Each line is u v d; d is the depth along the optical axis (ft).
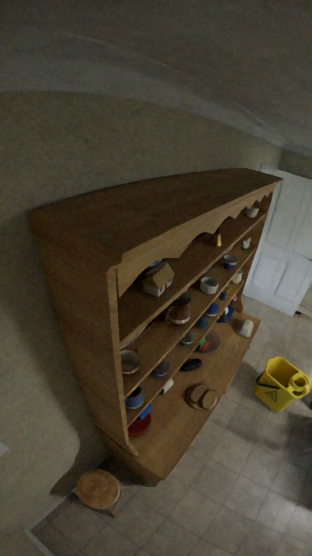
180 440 3.599
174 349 3.973
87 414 3.437
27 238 1.519
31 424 2.312
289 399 6.006
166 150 2.356
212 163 3.389
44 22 0.558
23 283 1.641
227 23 0.596
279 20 0.460
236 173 3.484
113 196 1.678
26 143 1.179
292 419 6.422
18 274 1.572
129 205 1.510
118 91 1.471
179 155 2.593
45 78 0.994
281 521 3.746
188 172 2.931
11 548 2.085
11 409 1.957
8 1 0.321
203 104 2.379
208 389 4.434
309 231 8.485
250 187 2.553
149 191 1.859
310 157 7.596
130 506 4.318
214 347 5.253
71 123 1.356
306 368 8.176
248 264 5.651
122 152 1.883
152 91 1.713
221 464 5.363
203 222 1.903
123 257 0.984
